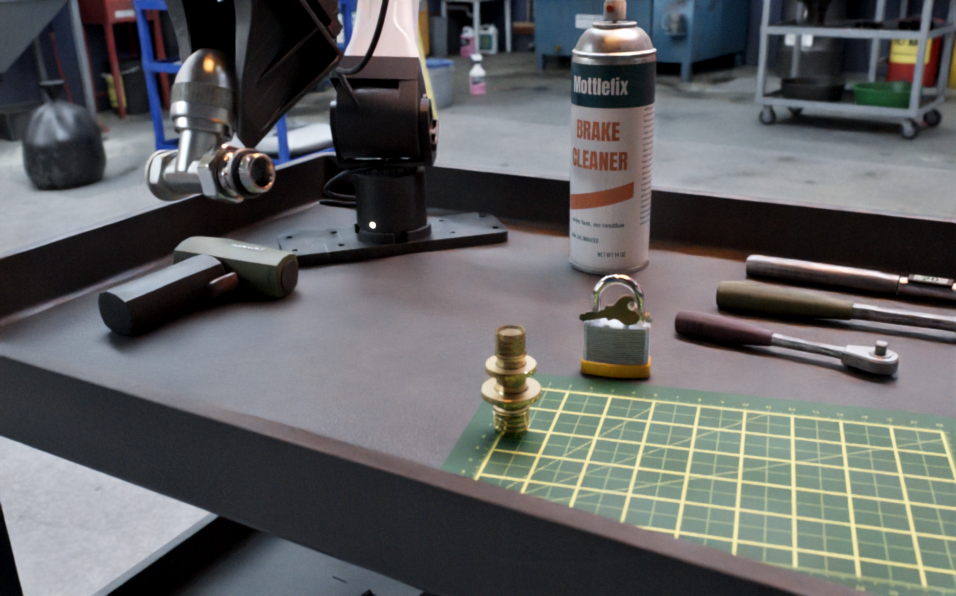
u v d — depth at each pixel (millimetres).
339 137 772
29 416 533
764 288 668
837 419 524
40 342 665
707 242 812
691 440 507
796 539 423
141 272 799
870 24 5418
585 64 709
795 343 601
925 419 521
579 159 740
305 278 774
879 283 696
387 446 515
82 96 6645
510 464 489
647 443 505
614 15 709
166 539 1896
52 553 1863
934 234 718
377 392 577
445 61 6623
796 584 324
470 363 612
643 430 518
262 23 533
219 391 584
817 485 463
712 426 520
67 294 745
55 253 731
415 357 623
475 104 6602
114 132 6007
